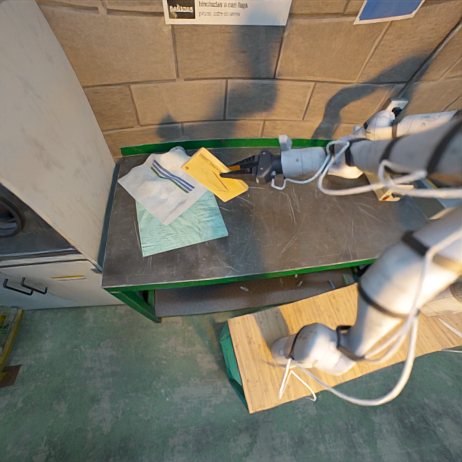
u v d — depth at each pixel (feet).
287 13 2.086
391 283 0.939
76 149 2.303
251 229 2.842
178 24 2.065
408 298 0.907
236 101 2.934
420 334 2.330
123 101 2.701
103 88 2.509
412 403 4.129
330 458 3.666
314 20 2.167
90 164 2.662
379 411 4.033
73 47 2.127
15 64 1.542
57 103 1.955
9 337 4.207
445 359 4.564
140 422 3.831
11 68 1.505
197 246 2.695
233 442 3.731
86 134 2.546
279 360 2.013
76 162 2.304
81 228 2.377
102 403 3.953
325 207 3.080
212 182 2.303
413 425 3.966
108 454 3.589
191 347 4.613
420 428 3.954
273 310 2.460
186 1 1.932
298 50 2.387
